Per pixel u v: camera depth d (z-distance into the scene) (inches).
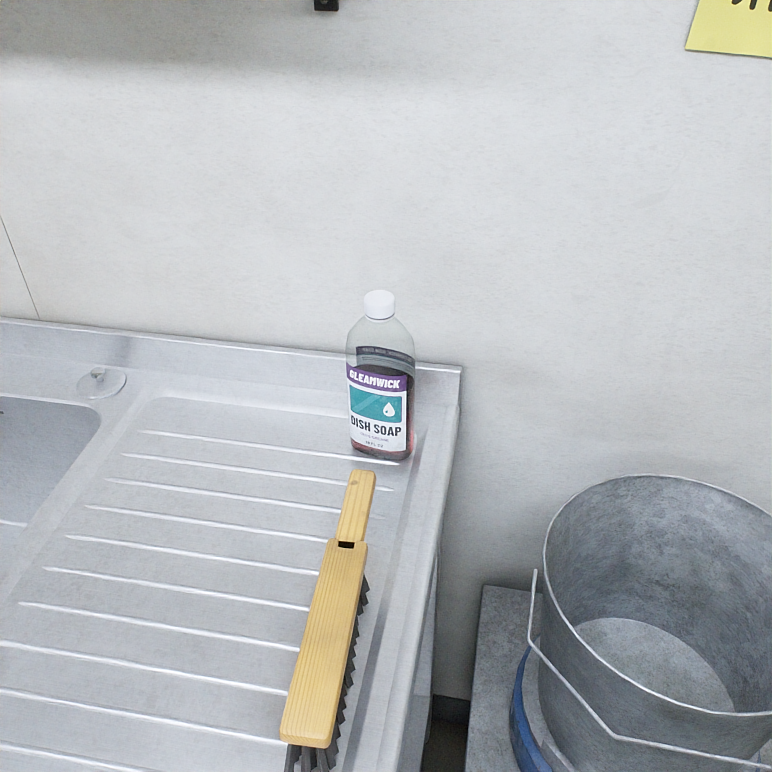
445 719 61.23
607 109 28.79
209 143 32.93
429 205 32.73
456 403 38.74
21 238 38.36
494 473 42.43
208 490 34.51
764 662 34.76
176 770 24.71
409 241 34.05
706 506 35.31
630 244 32.07
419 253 34.34
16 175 36.00
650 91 28.10
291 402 39.31
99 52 31.34
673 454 38.97
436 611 48.52
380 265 35.16
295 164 32.75
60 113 33.46
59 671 27.57
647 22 26.70
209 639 28.50
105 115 33.09
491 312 35.61
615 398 37.41
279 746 25.26
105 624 29.09
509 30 27.71
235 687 26.95
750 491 39.54
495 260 33.81
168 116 32.52
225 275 37.30
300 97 30.83
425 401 39.07
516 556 46.66
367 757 24.70
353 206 33.49
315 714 23.10
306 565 31.18
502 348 36.81
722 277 32.22
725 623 37.19
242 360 39.77
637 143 29.37
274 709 26.28
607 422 38.48
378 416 34.10
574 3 26.76
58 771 24.77
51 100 33.15
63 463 42.66
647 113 28.60
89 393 39.70
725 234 31.00
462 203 32.37
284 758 24.96
